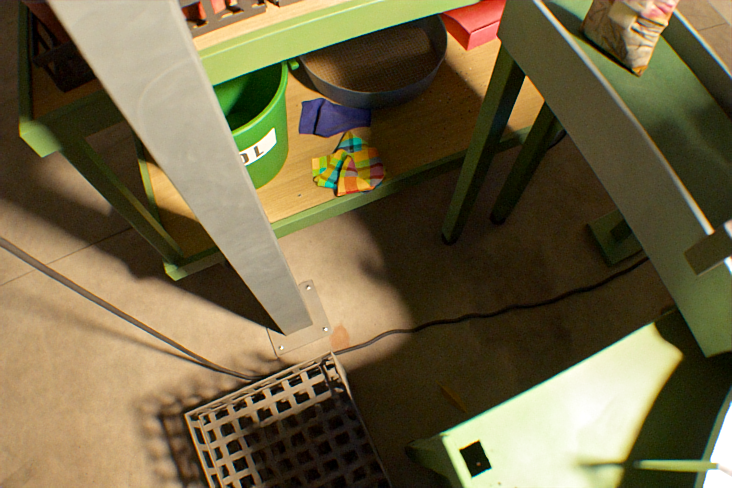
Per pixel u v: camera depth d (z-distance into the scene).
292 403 0.911
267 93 1.057
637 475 0.475
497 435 0.496
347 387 0.857
